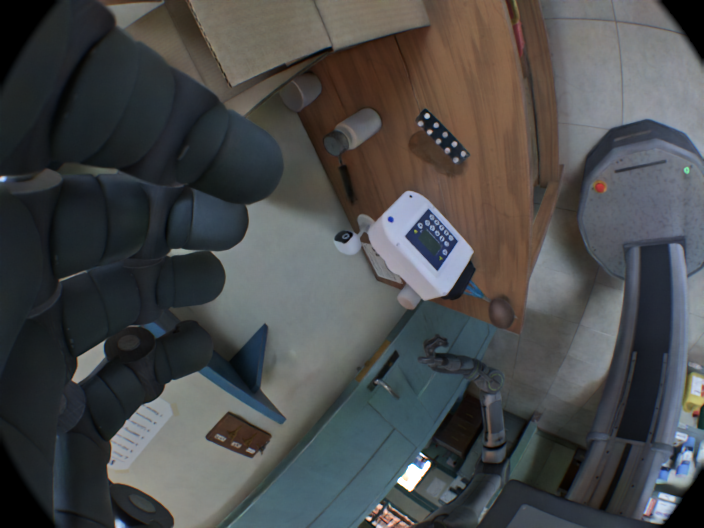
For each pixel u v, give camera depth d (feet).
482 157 1.306
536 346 6.054
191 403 1.936
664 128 1.499
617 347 1.716
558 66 2.206
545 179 2.936
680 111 1.344
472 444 10.950
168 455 1.806
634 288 1.896
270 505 2.374
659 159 1.486
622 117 2.020
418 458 15.914
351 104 1.610
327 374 3.053
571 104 2.418
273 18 0.490
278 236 2.226
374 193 2.121
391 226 1.633
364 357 3.468
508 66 0.882
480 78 1.007
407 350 3.500
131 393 0.175
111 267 0.167
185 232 0.182
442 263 1.673
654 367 1.287
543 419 8.405
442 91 1.180
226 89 1.377
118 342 0.195
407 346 3.426
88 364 1.282
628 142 1.734
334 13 0.635
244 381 1.922
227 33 0.410
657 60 1.227
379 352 3.158
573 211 3.371
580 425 6.848
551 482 7.276
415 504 10.097
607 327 4.049
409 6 0.823
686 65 0.951
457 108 1.199
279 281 2.335
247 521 2.178
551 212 2.594
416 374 3.836
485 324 5.508
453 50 0.982
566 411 6.940
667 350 1.262
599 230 2.489
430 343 2.379
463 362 2.341
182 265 0.227
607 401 1.463
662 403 1.049
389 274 2.879
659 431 0.937
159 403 1.720
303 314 2.606
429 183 1.688
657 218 1.810
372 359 3.125
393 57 1.192
